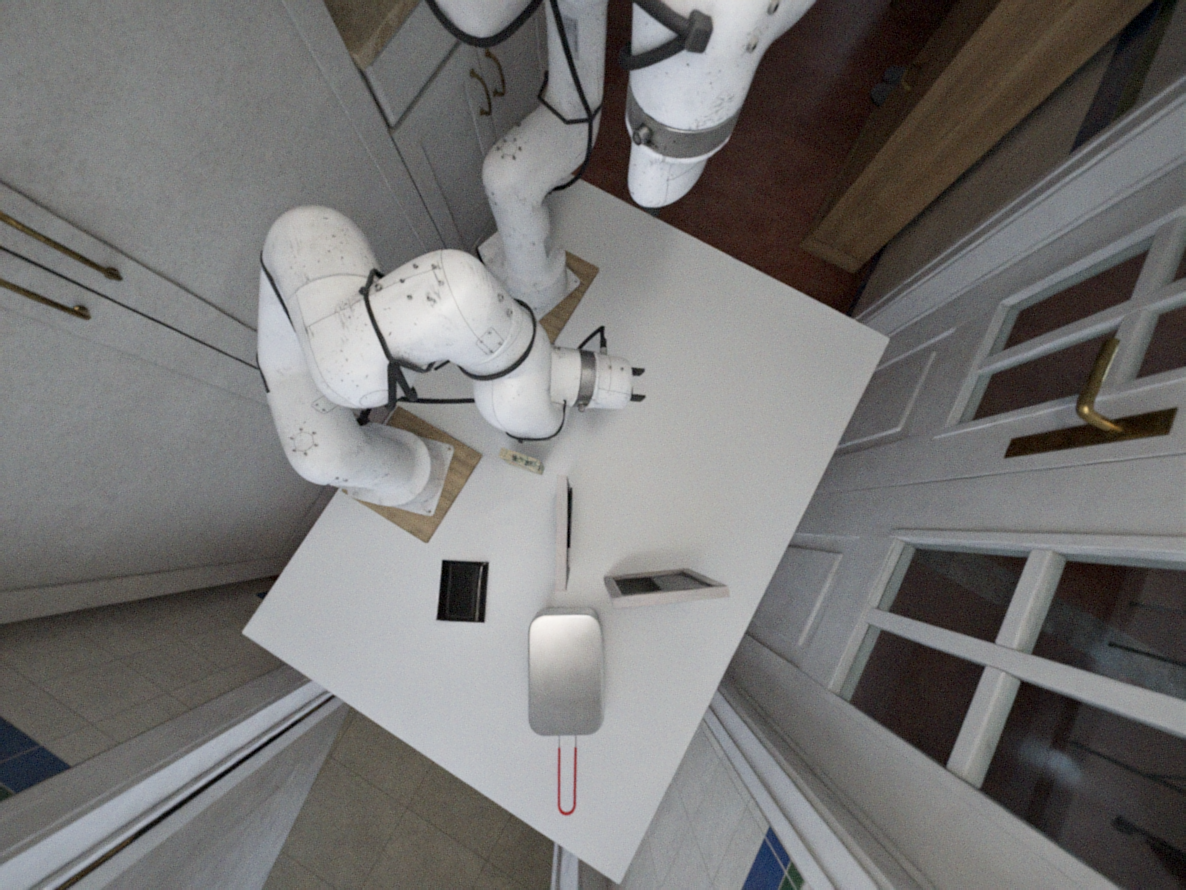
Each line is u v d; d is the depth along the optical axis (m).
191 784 0.850
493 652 0.683
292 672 1.137
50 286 0.622
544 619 0.633
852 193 1.462
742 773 0.763
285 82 0.765
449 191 1.312
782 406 0.748
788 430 0.741
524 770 0.655
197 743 0.824
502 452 0.644
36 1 0.496
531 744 0.661
